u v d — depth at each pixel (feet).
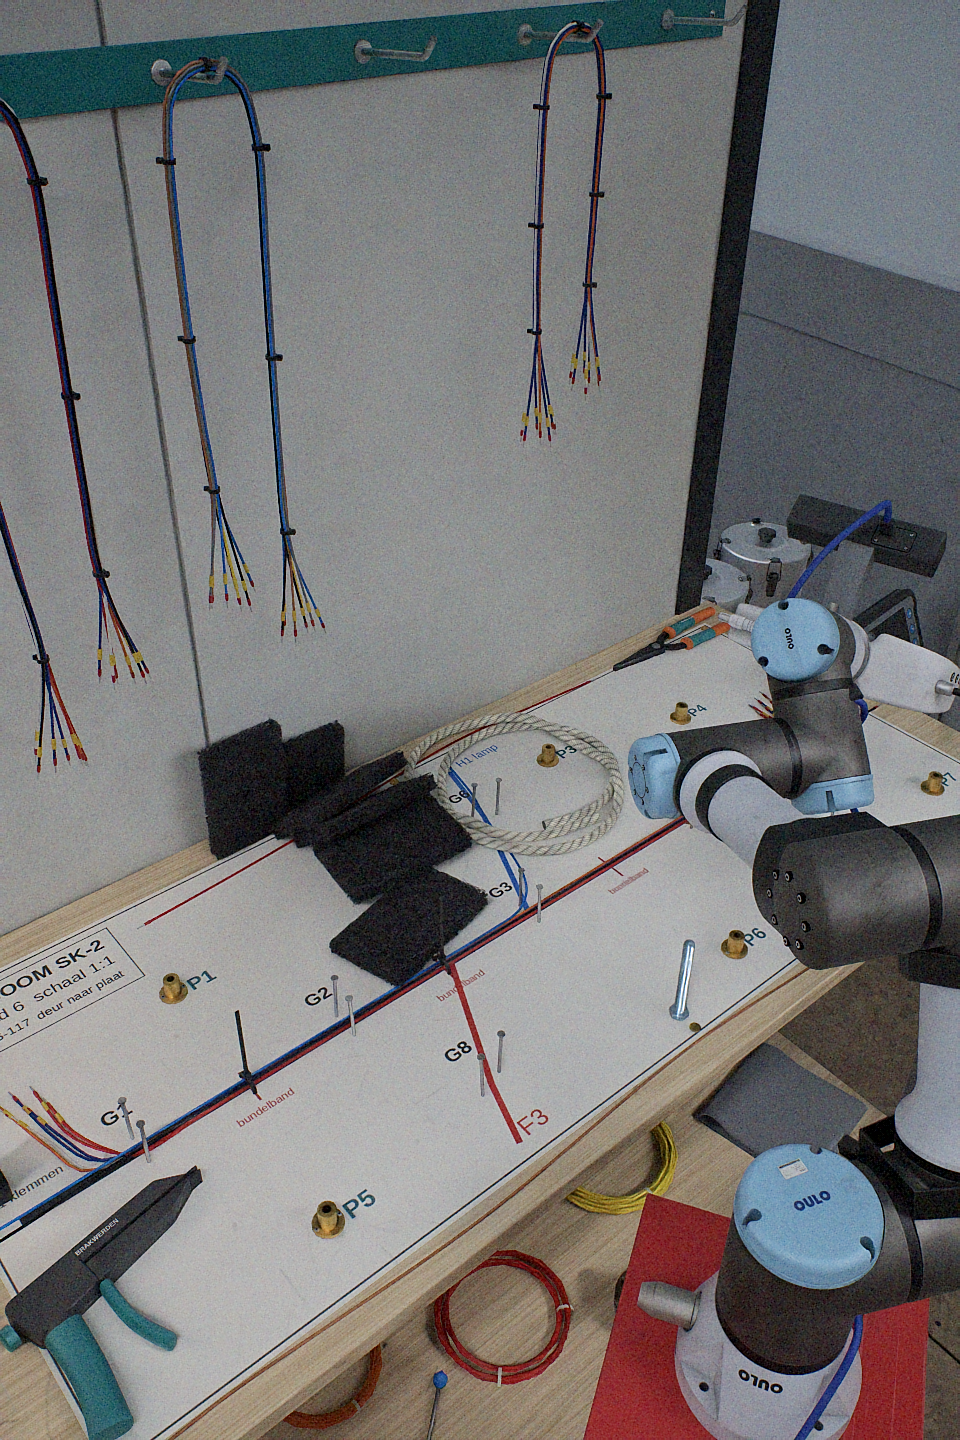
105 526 3.476
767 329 9.072
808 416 9.033
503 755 4.663
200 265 3.302
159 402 3.417
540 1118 3.351
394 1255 3.025
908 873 2.301
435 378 4.009
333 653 4.277
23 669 3.515
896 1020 7.247
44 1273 2.910
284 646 4.116
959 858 2.328
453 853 4.082
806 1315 2.485
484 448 4.297
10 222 2.940
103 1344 2.841
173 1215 3.072
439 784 4.461
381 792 4.312
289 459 3.781
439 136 3.601
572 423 4.529
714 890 4.080
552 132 3.861
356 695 4.447
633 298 4.436
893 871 2.299
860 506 8.921
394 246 3.674
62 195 2.989
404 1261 3.014
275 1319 2.893
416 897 3.958
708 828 2.809
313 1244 3.047
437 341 3.945
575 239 4.127
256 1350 2.833
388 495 4.109
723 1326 2.701
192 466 3.570
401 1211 3.122
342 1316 2.894
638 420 4.763
